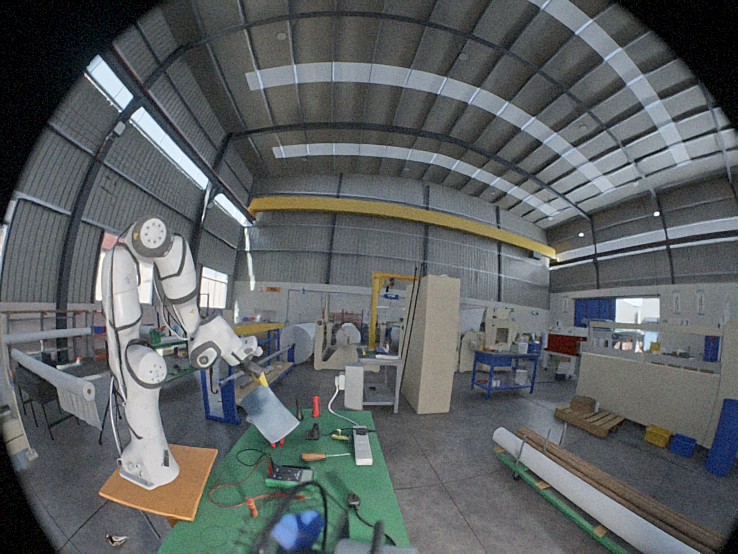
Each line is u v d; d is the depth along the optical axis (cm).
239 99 477.8
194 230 684.2
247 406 74.4
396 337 772.8
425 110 712.7
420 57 406.7
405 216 1257.5
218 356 56.7
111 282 22.6
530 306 1580.9
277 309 1230.7
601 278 1105.7
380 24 249.8
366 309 1328.4
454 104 651.3
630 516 44.4
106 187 182.0
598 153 574.5
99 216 197.5
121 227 298.0
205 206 673.6
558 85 324.7
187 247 42.6
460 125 790.3
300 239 1245.0
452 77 492.5
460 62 405.5
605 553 44.4
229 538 28.2
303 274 1263.5
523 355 387.5
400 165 1195.2
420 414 308.5
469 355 602.4
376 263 1339.8
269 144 849.9
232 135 658.9
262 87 456.0
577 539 67.4
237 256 1158.1
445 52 367.5
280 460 66.0
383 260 1346.5
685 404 101.4
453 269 1437.1
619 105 241.8
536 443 170.5
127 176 238.7
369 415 116.5
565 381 491.1
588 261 1196.5
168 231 32.5
